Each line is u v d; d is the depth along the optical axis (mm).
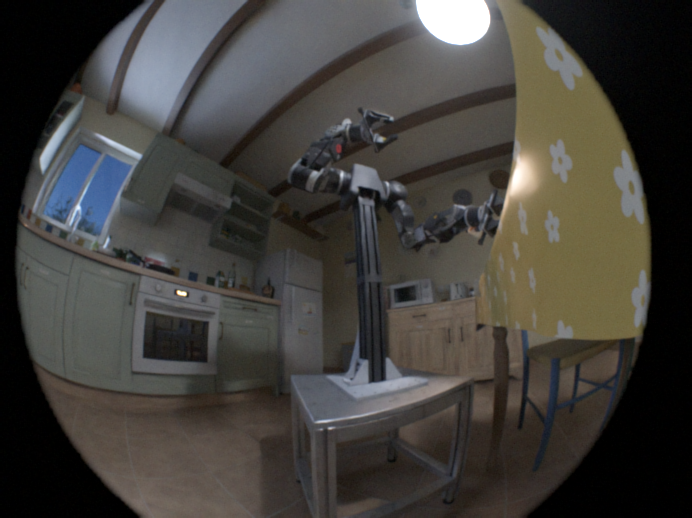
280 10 626
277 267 2012
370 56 1025
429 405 342
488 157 1740
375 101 1437
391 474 478
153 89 908
